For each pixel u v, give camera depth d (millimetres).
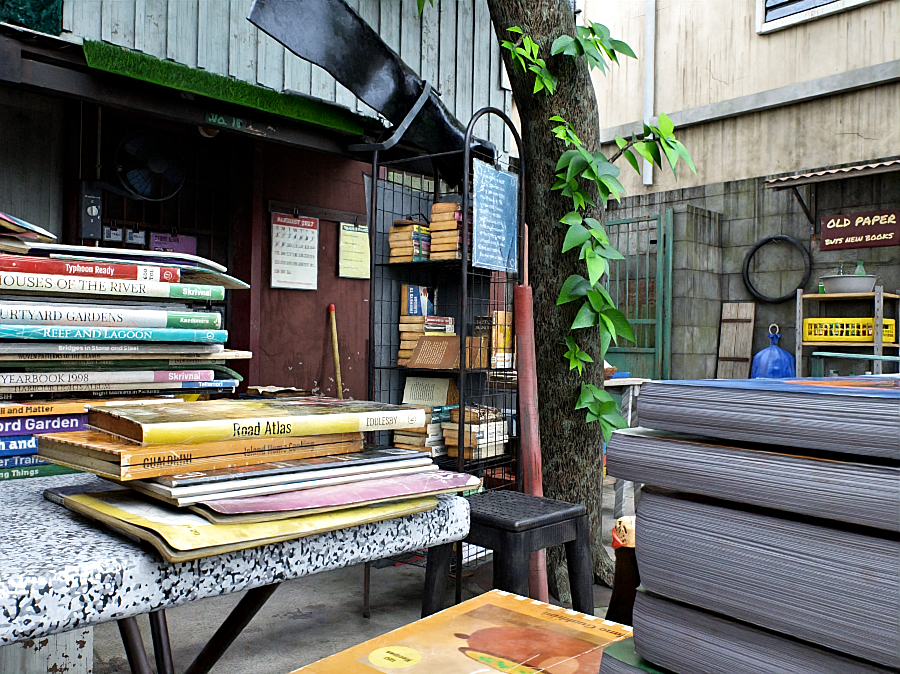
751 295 5718
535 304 2613
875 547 120
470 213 2348
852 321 4842
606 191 2307
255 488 624
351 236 3444
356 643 2213
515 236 2456
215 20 2990
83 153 2663
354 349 3485
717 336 5853
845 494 123
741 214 5788
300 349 3287
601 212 2544
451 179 2728
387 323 2494
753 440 137
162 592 540
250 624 2345
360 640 2236
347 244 3429
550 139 2438
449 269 2614
